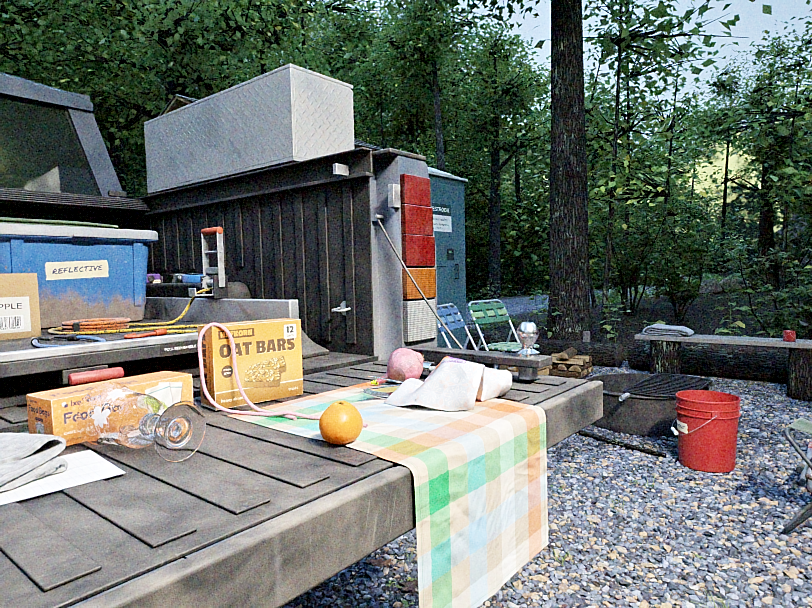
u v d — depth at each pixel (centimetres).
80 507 55.1
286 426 81.2
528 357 109.1
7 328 127.1
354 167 151.2
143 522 50.5
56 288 154.3
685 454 290.9
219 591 45.2
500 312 468.2
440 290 608.2
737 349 512.1
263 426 82.0
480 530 75.2
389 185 145.3
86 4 1158.4
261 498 55.3
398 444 71.5
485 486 75.9
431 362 117.0
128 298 170.1
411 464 64.9
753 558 199.9
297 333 102.7
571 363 531.4
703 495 254.7
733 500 247.7
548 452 320.2
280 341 100.4
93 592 40.3
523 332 109.4
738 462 296.6
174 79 1169.5
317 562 53.4
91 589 40.4
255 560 47.8
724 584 184.1
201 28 1106.1
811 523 225.4
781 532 218.3
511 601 177.0
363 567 199.7
